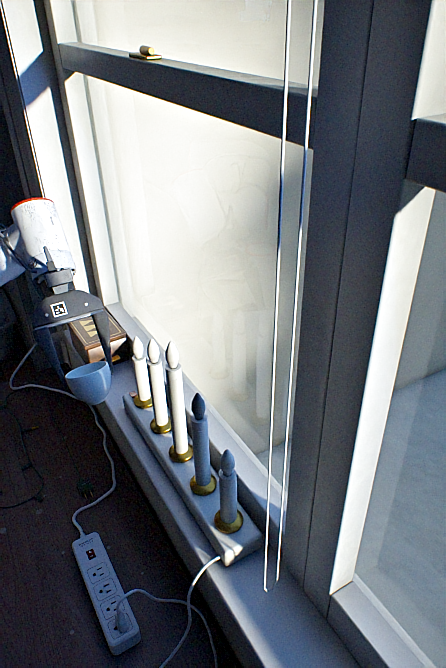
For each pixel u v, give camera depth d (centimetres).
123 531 101.5
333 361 46.9
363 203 37.6
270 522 72.0
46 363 249.2
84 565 91.9
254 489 75.6
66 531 101.8
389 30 31.3
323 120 38.6
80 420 128.4
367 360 42.6
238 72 51.6
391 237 36.3
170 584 92.2
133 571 94.4
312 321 47.9
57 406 133.0
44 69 96.2
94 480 112.4
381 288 38.7
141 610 88.4
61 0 88.4
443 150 30.7
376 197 36.3
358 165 36.9
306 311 48.3
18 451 120.1
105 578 89.8
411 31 30.0
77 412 130.9
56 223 92.1
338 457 51.1
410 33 30.1
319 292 45.6
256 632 64.6
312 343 49.0
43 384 140.7
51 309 89.8
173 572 94.1
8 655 82.7
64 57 90.4
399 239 36.6
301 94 40.1
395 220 35.5
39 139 101.5
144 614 87.8
